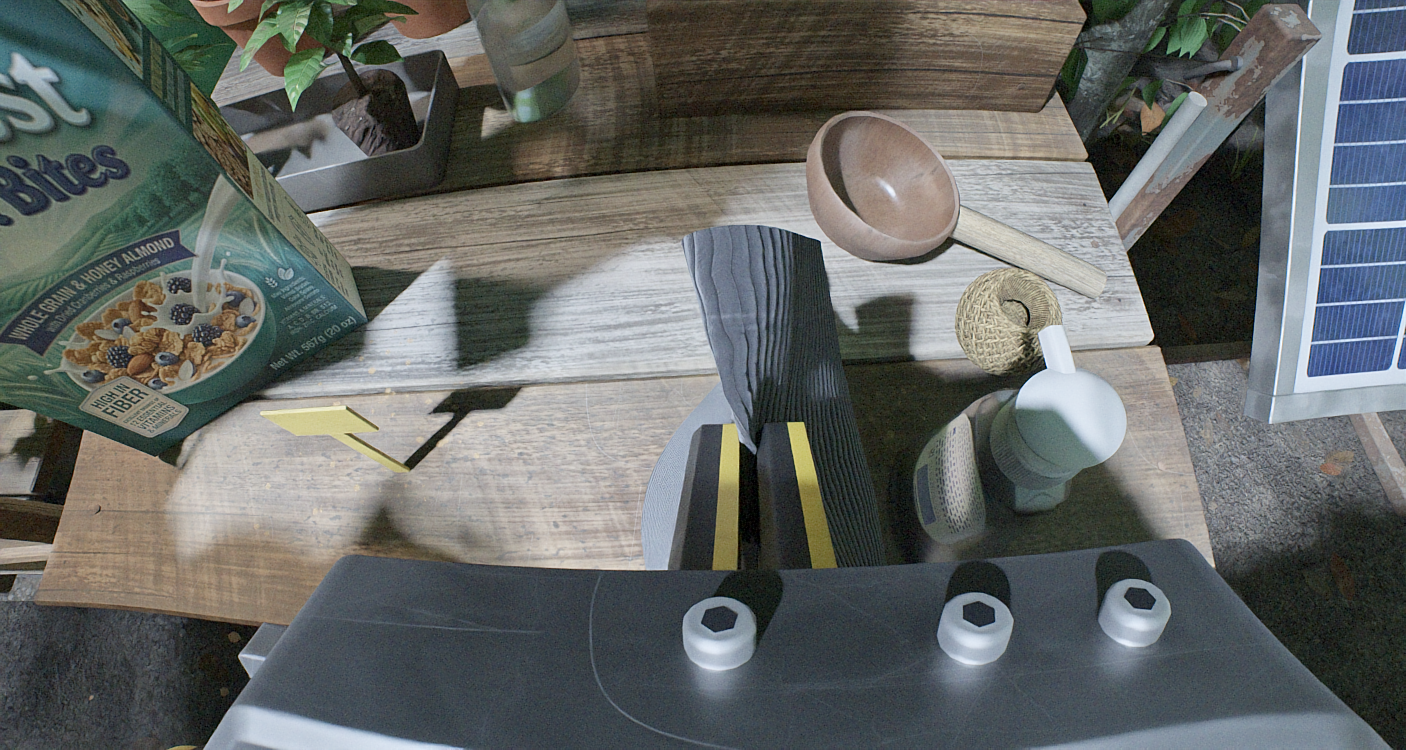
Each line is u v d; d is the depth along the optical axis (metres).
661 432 0.362
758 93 0.434
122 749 0.957
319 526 0.348
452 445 0.365
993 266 0.393
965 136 0.437
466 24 0.521
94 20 0.182
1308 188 0.391
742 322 0.117
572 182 0.436
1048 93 0.425
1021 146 0.433
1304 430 1.087
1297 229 0.399
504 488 0.353
